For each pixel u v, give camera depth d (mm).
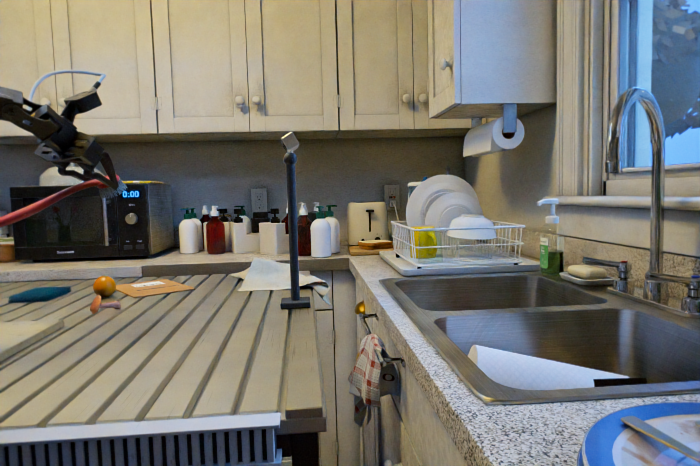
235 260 1886
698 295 898
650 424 439
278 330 889
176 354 769
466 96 1537
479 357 770
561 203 1481
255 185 2434
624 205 1187
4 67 2008
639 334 955
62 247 1961
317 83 2115
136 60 2048
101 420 547
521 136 1584
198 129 2081
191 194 2412
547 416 535
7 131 2020
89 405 588
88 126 2045
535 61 1547
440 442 710
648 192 1231
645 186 1241
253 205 2407
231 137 2268
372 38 2120
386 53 2130
